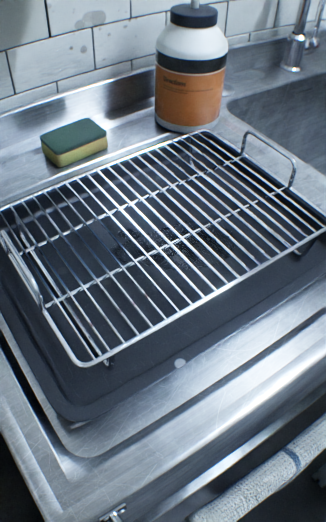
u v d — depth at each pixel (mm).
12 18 541
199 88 617
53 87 657
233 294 473
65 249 524
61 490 347
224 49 587
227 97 762
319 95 897
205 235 532
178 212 560
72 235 539
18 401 400
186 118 660
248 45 793
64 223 553
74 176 575
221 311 460
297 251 504
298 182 607
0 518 1107
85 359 428
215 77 611
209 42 569
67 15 580
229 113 723
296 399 616
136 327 450
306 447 439
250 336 445
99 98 703
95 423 391
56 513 333
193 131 640
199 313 459
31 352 405
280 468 426
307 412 1278
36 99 656
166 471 358
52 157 635
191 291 478
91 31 621
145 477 351
